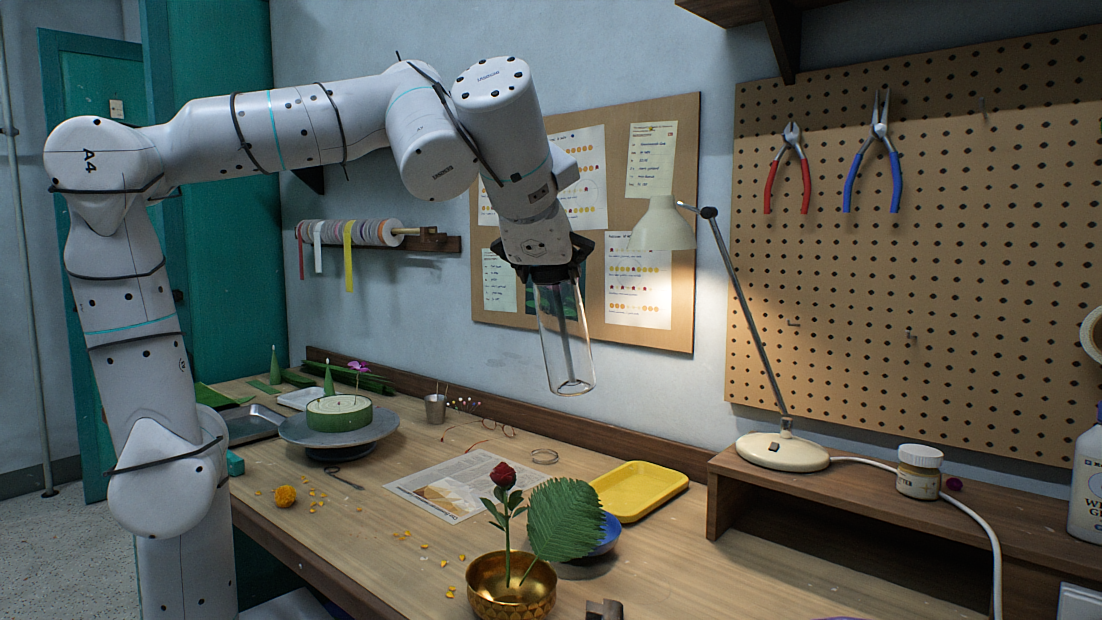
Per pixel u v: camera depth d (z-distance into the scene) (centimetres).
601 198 129.8
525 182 77.3
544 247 88.8
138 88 301.4
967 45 84.8
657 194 120.7
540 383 148.3
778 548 96.5
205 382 207.2
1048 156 80.1
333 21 193.6
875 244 94.7
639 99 122.5
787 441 98.2
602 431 135.0
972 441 88.7
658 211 107.2
